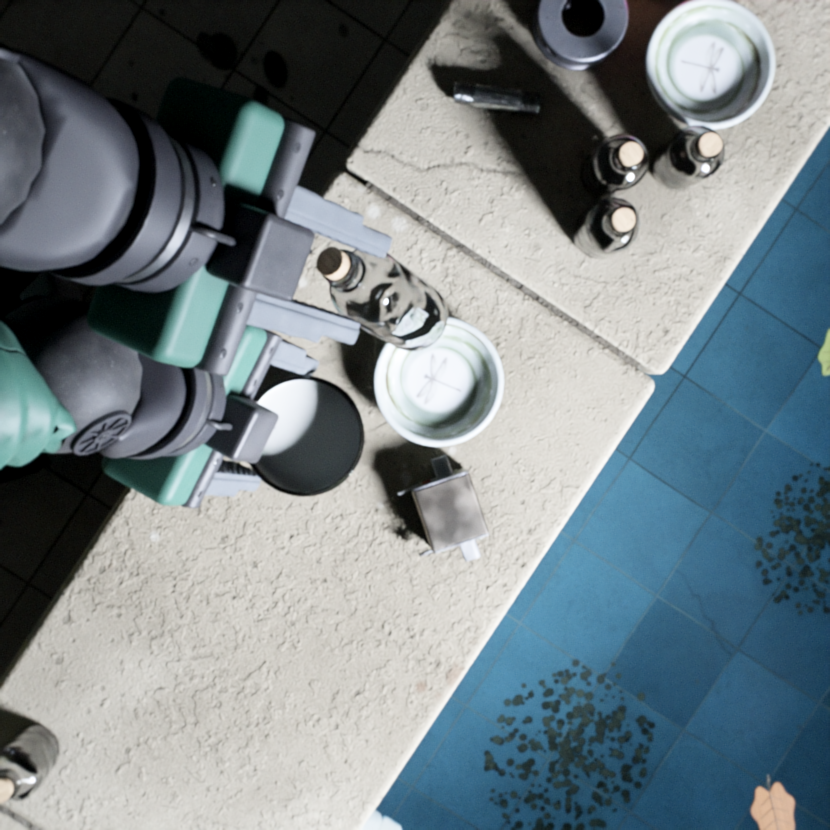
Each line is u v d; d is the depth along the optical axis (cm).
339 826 102.2
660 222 101.1
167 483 72.6
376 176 100.1
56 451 60.9
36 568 184.9
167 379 65.9
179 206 50.2
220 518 100.7
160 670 101.0
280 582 101.1
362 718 101.9
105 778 101.3
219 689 101.3
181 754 101.4
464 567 101.6
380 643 101.6
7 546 184.5
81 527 184.9
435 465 99.5
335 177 99.9
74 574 100.5
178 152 50.6
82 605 100.5
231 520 100.7
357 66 183.4
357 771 102.1
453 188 100.3
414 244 100.3
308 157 183.7
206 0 182.1
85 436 59.6
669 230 101.1
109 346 59.6
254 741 101.6
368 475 101.0
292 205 58.4
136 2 181.7
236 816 101.8
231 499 100.6
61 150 45.9
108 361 59.2
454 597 101.7
